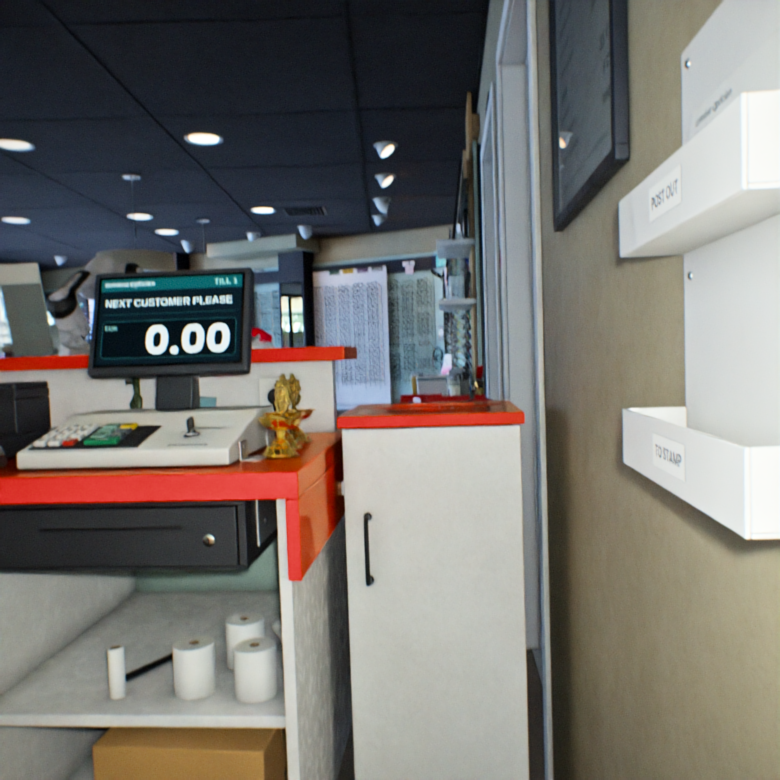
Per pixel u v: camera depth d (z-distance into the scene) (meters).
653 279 0.750
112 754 1.230
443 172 5.884
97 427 1.249
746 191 0.382
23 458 1.155
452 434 1.370
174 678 1.208
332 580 1.454
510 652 1.383
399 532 1.387
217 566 1.092
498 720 1.391
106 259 2.732
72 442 1.167
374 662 1.405
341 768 1.910
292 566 1.066
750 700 0.532
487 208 3.824
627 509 0.891
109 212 6.997
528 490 2.600
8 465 1.229
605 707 1.060
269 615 1.572
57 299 2.418
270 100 4.115
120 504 1.099
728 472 0.405
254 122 4.487
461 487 1.374
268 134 4.736
